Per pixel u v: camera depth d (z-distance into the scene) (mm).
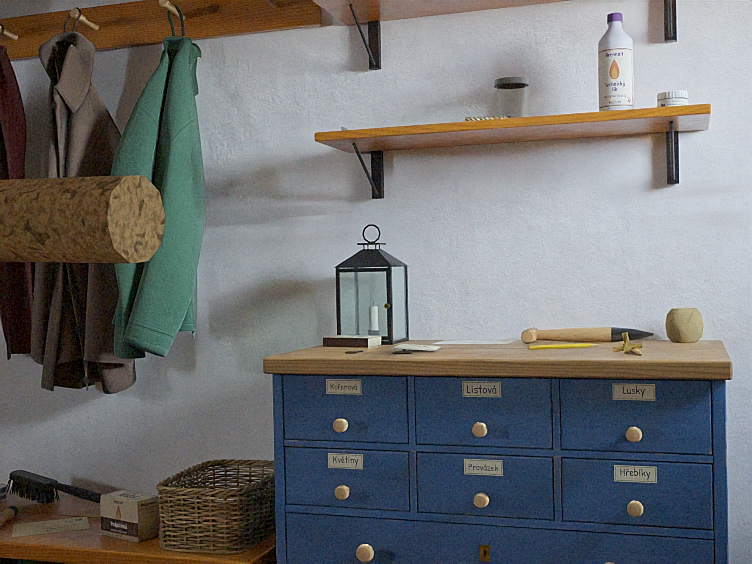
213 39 2325
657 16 1994
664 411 1581
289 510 1802
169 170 2157
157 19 2344
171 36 2295
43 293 2278
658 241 2003
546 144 2073
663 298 2002
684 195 1984
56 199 306
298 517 1796
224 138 2321
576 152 2053
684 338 1899
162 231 321
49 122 2253
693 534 1570
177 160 2170
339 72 2222
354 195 2217
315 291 2253
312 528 1788
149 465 2408
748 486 1957
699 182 1974
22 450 2531
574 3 2047
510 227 2102
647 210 2008
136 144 2187
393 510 1741
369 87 2200
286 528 1808
